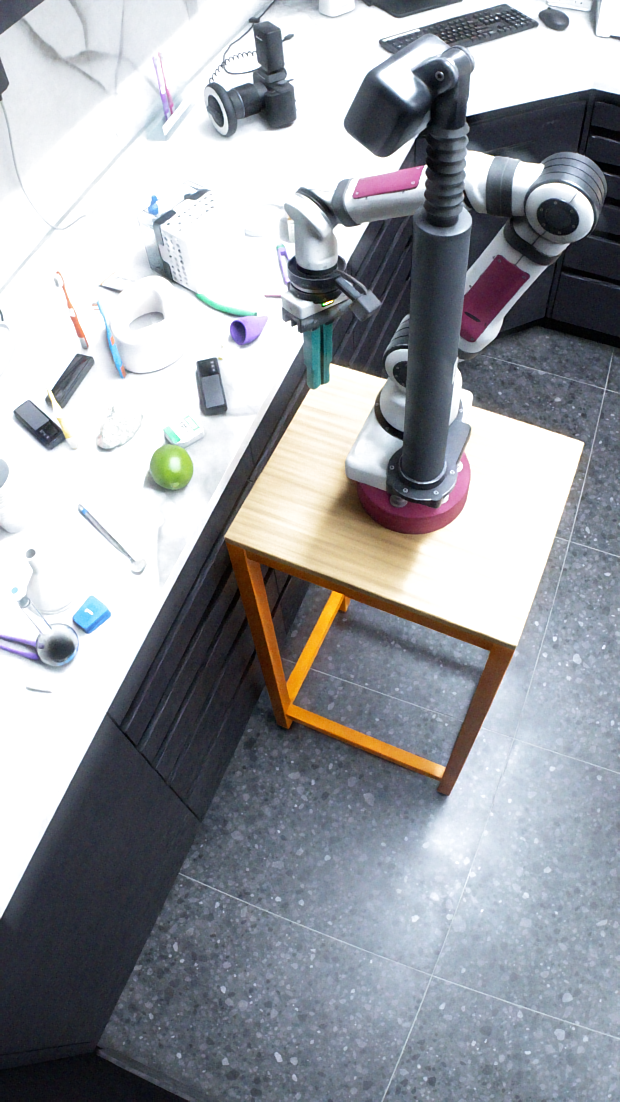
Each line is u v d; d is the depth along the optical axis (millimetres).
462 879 1750
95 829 1203
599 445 2310
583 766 1846
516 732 1911
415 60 558
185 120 1749
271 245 1472
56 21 1350
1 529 1205
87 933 1301
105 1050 1577
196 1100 1479
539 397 2423
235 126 1633
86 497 1217
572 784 1827
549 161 682
